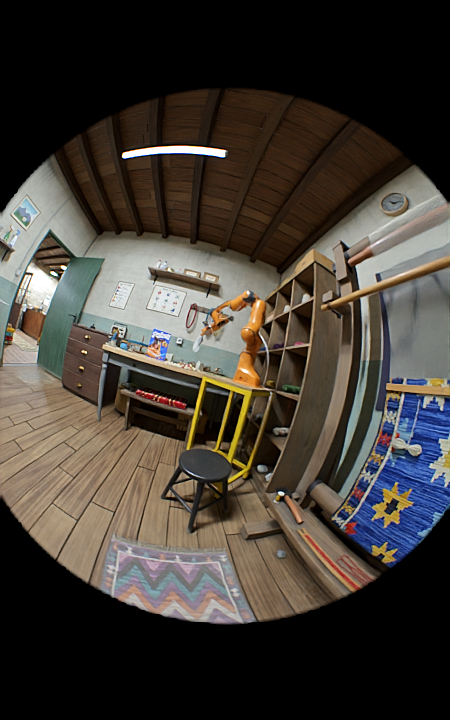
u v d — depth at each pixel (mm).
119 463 723
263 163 629
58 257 2003
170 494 648
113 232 1738
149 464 870
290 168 605
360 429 614
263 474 978
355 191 507
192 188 1006
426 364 291
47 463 276
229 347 2144
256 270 2300
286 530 265
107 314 1760
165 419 1373
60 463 364
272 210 1259
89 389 1300
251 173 746
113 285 1782
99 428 985
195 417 971
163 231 1806
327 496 352
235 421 2050
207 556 253
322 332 904
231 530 454
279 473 800
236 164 695
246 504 696
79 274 1436
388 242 259
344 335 590
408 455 144
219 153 508
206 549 298
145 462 873
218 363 2102
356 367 535
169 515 474
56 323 1328
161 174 778
